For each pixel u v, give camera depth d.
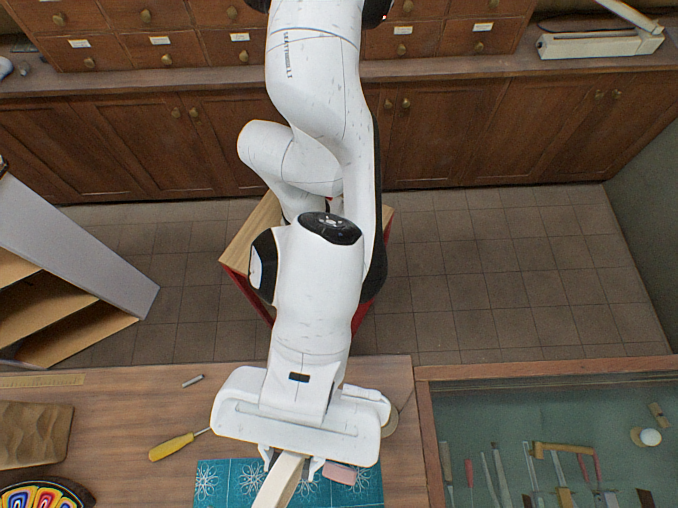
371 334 1.847
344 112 0.423
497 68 1.413
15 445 0.697
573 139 1.804
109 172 1.894
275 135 0.727
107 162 1.813
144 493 0.789
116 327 1.867
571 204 2.153
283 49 0.394
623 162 1.986
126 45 1.345
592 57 1.431
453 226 2.102
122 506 0.779
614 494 0.752
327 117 0.420
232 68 1.434
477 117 1.647
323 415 0.338
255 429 0.430
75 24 1.269
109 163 1.820
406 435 0.829
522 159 1.939
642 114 1.683
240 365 0.899
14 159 1.766
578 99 1.588
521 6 1.278
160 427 0.843
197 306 1.922
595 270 1.976
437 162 1.932
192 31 1.308
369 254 0.473
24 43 1.511
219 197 2.204
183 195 2.090
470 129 1.713
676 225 1.736
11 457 0.684
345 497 0.778
